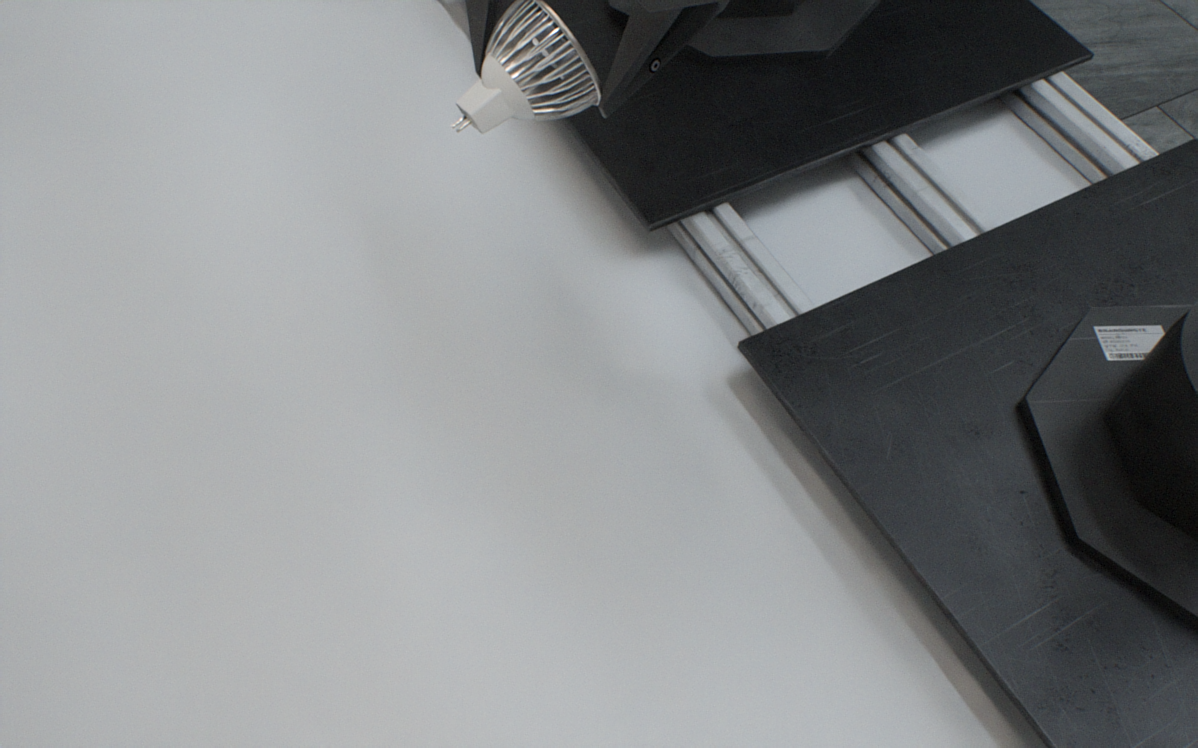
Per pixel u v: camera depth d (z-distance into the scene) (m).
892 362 0.617
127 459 0.588
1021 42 0.798
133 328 0.638
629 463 0.609
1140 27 2.167
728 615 0.560
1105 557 0.546
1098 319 0.635
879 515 0.559
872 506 0.562
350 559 0.564
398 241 0.692
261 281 0.665
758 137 0.718
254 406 0.613
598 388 0.637
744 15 0.776
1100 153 0.751
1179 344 0.536
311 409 0.615
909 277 0.656
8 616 0.533
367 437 0.607
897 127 0.734
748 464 0.614
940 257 0.667
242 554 0.561
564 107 0.399
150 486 0.580
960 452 0.585
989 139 0.788
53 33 0.783
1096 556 0.550
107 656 0.526
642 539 0.582
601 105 0.398
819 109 0.739
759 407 0.637
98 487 0.577
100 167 0.710
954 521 0.560
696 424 0.627
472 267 0.684
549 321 0.663
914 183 0.712
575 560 0.572
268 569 0.557
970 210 0.701
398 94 0.771
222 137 0.734
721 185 0.690
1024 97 0.798
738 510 0.596
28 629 0.530
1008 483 0.576
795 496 0.604
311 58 0.787
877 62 0.773
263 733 0.510
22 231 0.675
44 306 0.643
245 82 0.767
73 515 0.567
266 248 0.681
